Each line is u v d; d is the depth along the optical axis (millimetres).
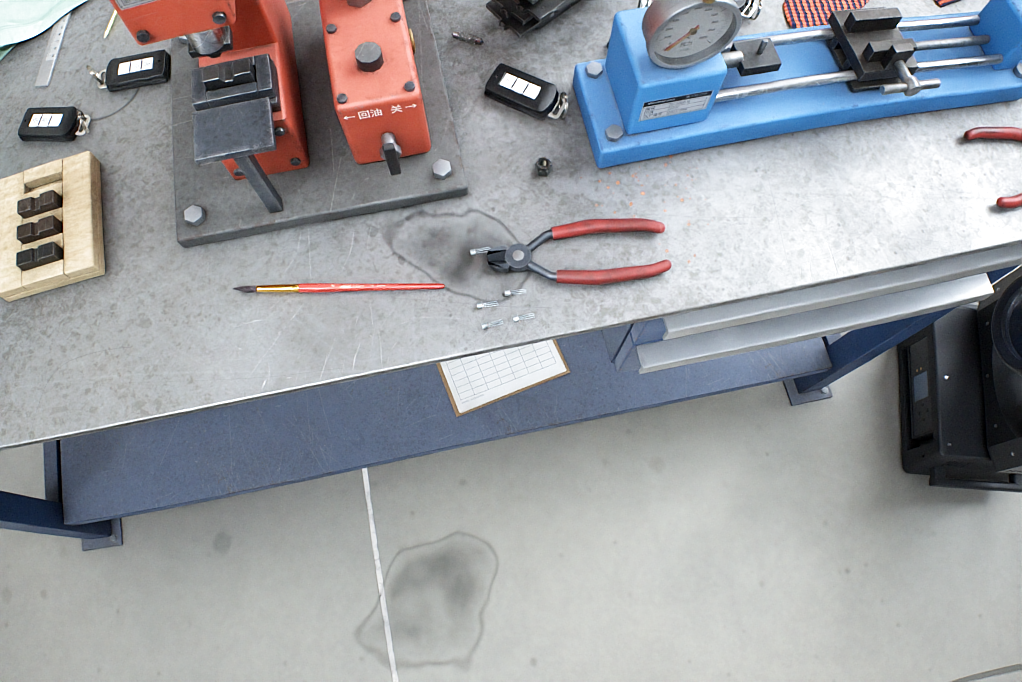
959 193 619
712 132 612
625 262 601
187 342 583
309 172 618
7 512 1026
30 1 719
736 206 617
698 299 588
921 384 1329
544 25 688
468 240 611
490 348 577
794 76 628
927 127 644
